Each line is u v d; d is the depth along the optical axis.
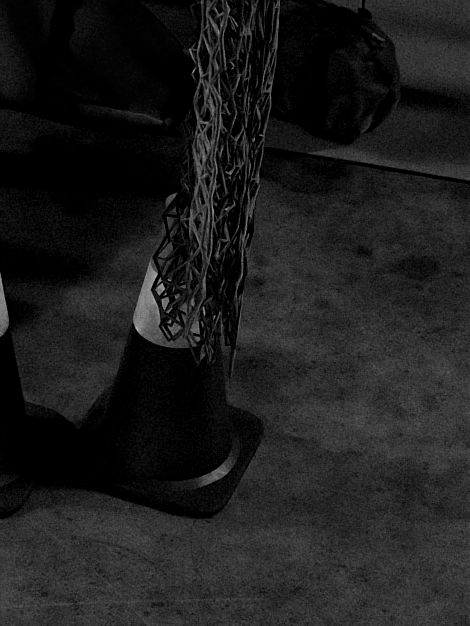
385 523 2.529
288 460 2.624
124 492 2.519
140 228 3.097
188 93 3.514
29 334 2.816
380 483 2.600
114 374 2.753
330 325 2.914
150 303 2.430
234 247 2.104
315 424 2.699
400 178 3.322
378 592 2.412
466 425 2.731
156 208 3.155
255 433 2.646
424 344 2.895
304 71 3.313
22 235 3.045
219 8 1.824
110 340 2.823
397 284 3.030
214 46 1.868
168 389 2.468
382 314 2.953
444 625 2.371
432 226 3.194
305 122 3.377
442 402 2.773
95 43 3.361
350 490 2.581
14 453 2.513
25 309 2.870
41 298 2.899
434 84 3.631
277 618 2.354
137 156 3.296
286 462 2.620
